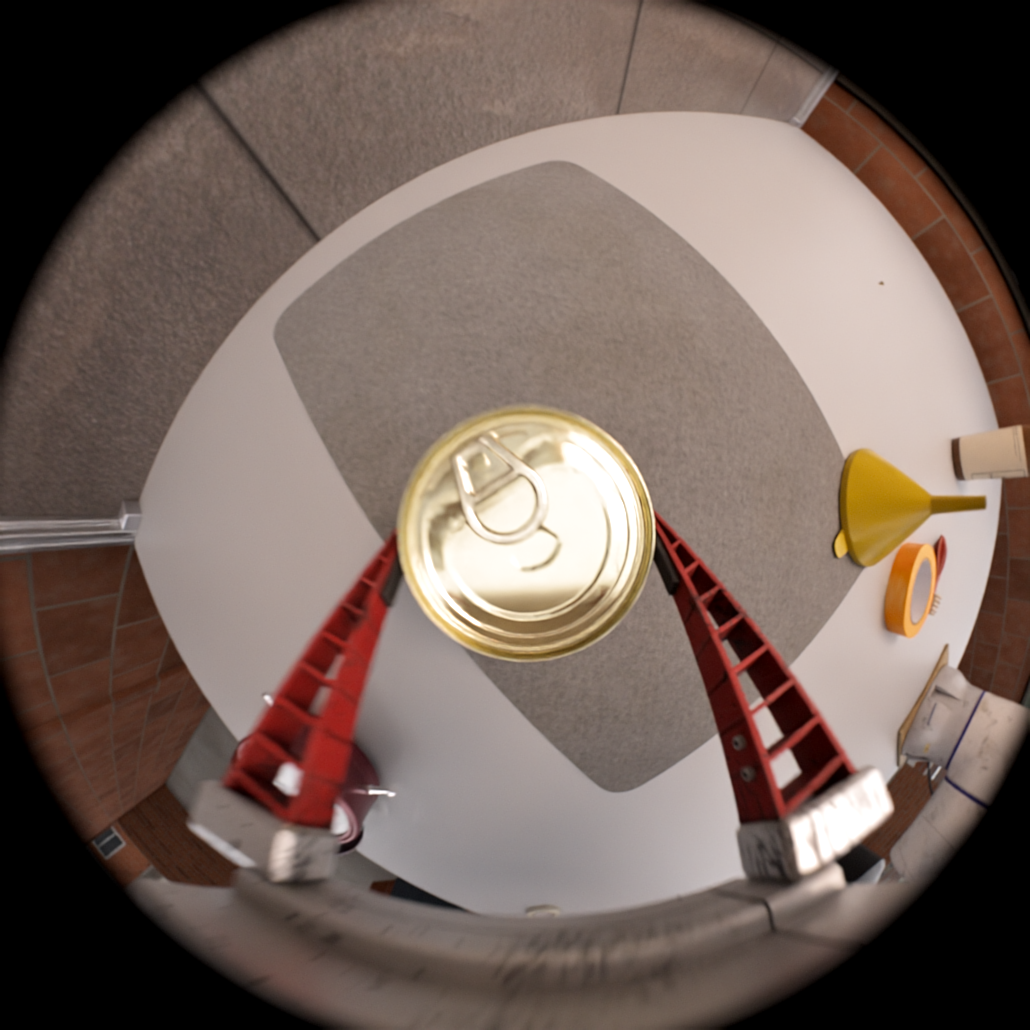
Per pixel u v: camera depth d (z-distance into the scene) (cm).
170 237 6.9
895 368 18.3
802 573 18.7
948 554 18.2
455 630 8.4
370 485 19.2
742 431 18.8
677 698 19.0
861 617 18.8
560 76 11.0
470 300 19.0
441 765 19.6
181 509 19.9
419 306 19.1
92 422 9.6
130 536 19.4
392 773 19.7
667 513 18.9
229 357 19.7
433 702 19.5
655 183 18.8
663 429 18.9
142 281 7.4
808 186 18.0
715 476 18.8
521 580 8.4
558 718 19.2
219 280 14.2
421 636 19.5
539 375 19.0
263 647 19.8
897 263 17.6
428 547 8.5
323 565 19.6
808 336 18.7
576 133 18.8
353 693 5.5
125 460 15.8
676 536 8.3
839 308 18.5
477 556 8.5
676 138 18.5
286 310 19.3
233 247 12.8
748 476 18.8
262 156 7.3
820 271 18.4
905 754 16.5
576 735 19.2
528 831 19.5
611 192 18.7
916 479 18.4
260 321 19.6
